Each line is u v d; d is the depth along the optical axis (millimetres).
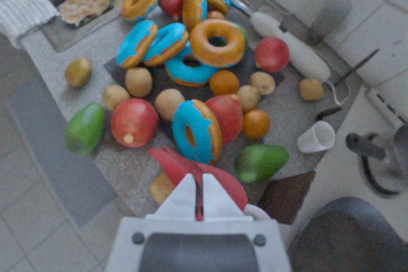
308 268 273
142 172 303
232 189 201
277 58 336
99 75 347
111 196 1093
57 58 348
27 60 1312
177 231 84
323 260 280
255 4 476
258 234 81
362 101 425
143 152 313
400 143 365
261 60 346
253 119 304
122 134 249
